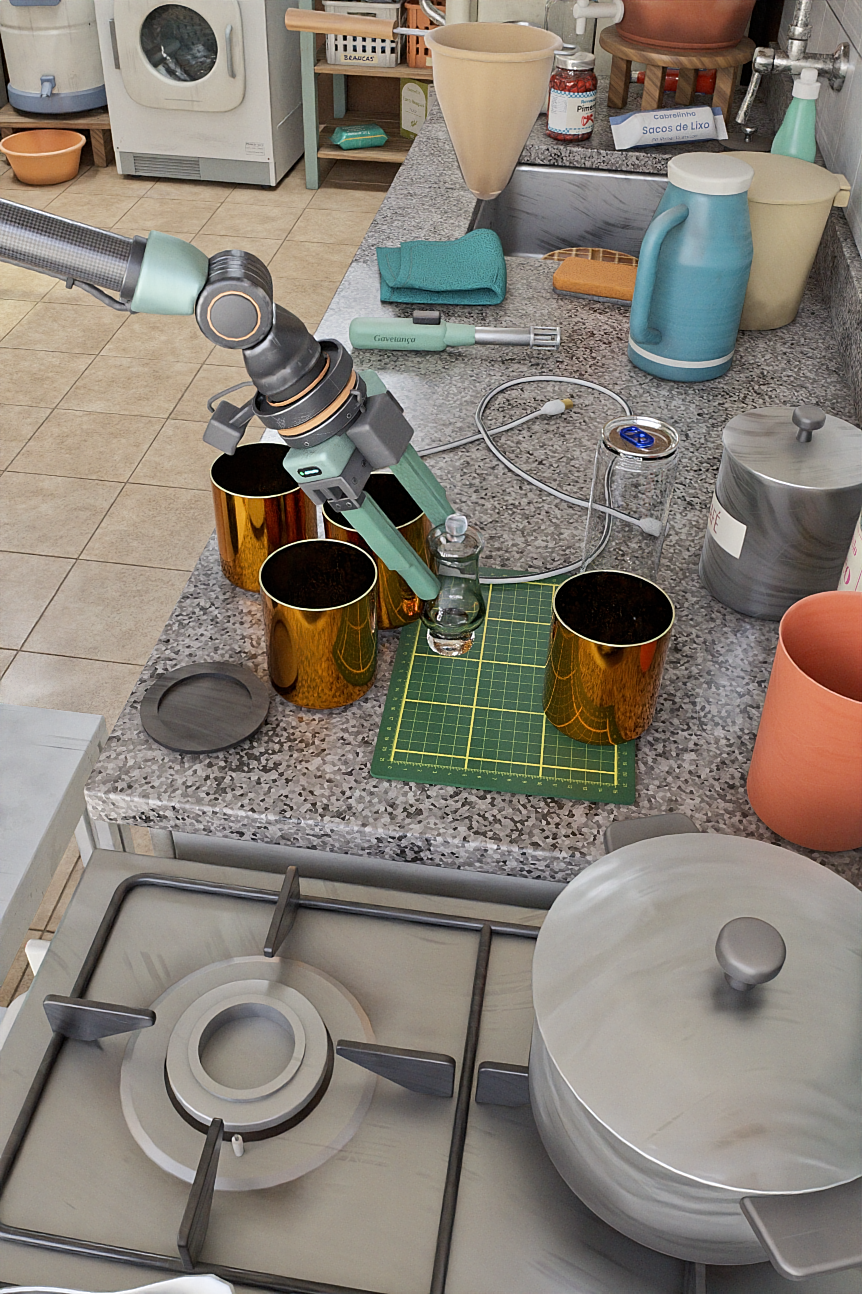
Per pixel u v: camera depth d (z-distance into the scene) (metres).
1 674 2.127
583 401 1.161
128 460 2.699
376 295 1.344
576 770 0.771
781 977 0.516
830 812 0.698
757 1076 0.480
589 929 0.541
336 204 4.004
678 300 1.138
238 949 0.691
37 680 2.117
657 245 1.081
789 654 0.726
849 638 0.730
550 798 0.755
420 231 1.500
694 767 0.780
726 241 1.103
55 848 0.988
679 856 0.577
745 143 1.775
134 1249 0.552
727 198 1.086
